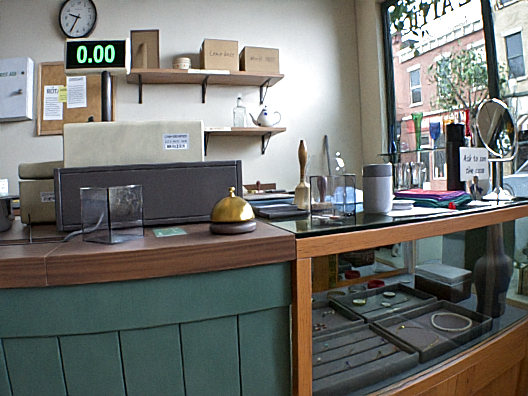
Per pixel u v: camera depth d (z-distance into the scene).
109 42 0.698
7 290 0.415
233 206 0.570
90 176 0.639
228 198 0.586
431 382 0.670
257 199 0.955
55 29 2.172
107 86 0.704
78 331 0.452
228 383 0.542
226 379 0.541
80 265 0.438
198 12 2.530
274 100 2.760
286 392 0.578
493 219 0.725
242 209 0.573
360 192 1.084
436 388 0.678
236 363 0.546
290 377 0.581
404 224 0.629
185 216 0.707
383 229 0.605
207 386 0.530
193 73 2.278
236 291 0.532
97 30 2.280
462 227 0.683
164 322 0.495
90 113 2.275
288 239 0.542
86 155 0.671
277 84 2.766
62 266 0.429
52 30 2.165
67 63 0.668
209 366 0.530
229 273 0.528
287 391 0.579
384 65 2.771
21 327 0.422
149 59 2.282
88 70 0.687
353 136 3.025
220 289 0.524
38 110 2.138
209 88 2.579
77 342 0.460
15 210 1.774
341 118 2.978
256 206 0.891
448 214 0.671
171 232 0.605
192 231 0.616
